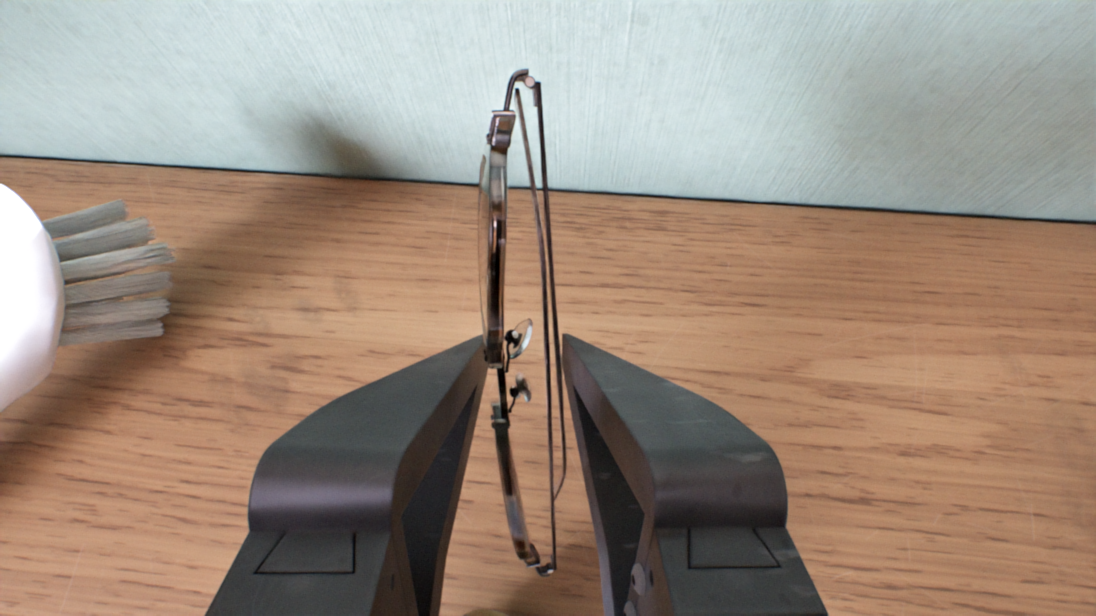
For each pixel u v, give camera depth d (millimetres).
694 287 241
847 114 204
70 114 249
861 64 183
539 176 260
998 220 251
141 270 253
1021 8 159
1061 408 215
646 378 105
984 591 190
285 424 222
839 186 245
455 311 240
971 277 240
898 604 190
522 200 263
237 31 195
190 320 242
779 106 204
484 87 209
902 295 237
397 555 73
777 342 230
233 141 257
